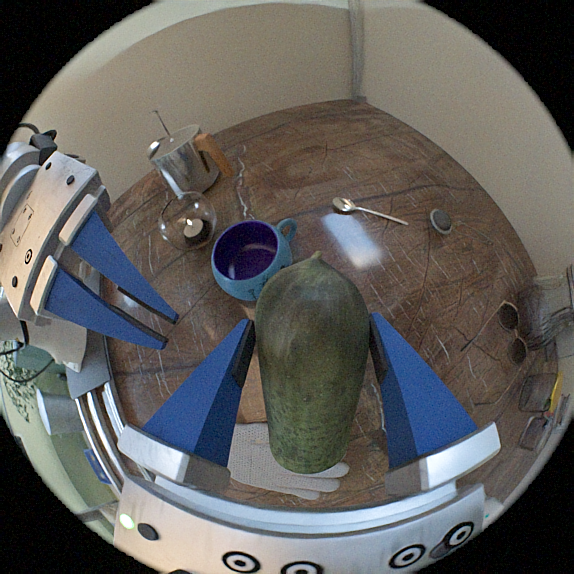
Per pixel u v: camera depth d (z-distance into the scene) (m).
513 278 0.230
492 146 0.201
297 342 0.065
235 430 0.213
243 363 0.079
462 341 0.222
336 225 0.313
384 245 0.292
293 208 0.335
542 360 0.136
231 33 0.172
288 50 0.285
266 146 0.420
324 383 0.069
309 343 0.064
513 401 0.143
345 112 0.472
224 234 0.258
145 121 0.323
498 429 0.133
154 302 0.072
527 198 0.172
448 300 0.247
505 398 0.155
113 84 0.136
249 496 0.177
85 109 0.132
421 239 0.288
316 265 0.079
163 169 0.282
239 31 0.172
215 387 0.059
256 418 0.229
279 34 0.214
